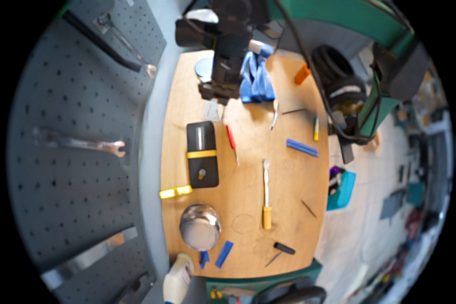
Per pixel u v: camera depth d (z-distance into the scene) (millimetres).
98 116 114
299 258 323
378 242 1082
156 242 284
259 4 63
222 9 74
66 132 62
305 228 332
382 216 1099
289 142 345
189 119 356
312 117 357
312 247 325
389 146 1239
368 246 1096
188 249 329
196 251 328
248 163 347
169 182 344
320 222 332
